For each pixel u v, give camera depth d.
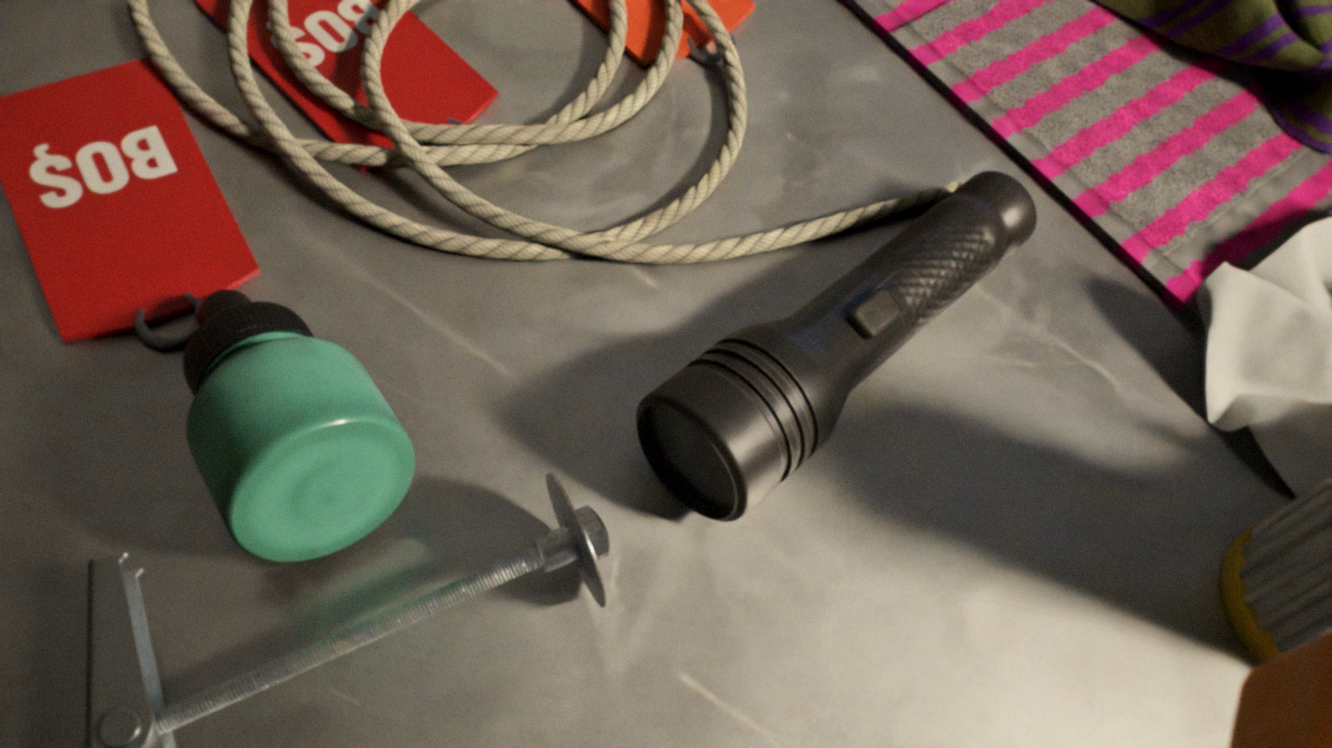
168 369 0.336
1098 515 0.354
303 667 0.282
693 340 0.368
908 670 0.319
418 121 0.396
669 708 0.304
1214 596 0.345
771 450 0.307
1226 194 0.432
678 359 0.363
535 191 0.391
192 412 0.288
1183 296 0.401
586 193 0.394
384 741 0.290
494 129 0.385
